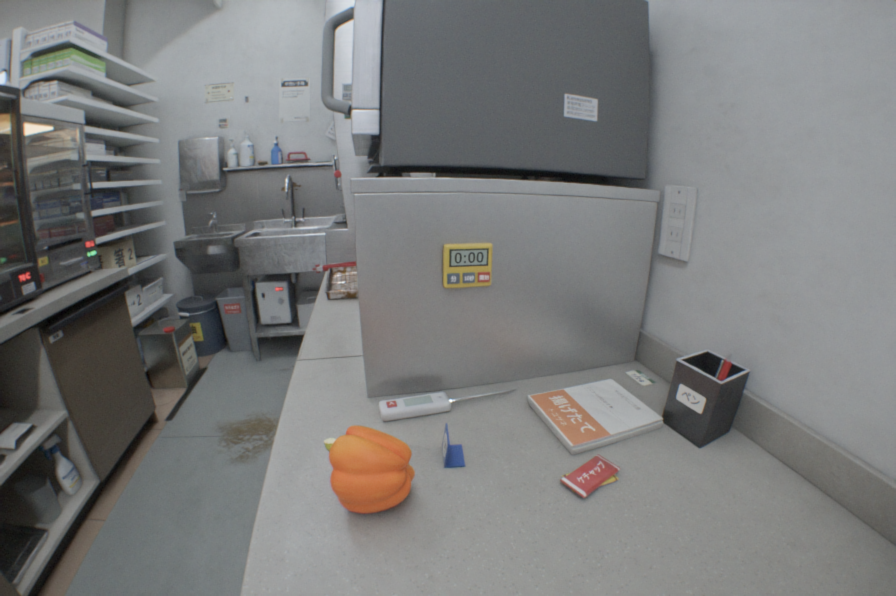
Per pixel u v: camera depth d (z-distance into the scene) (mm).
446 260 509
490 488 383
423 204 493
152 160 1851
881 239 267
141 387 1392
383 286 510
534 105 511
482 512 349
